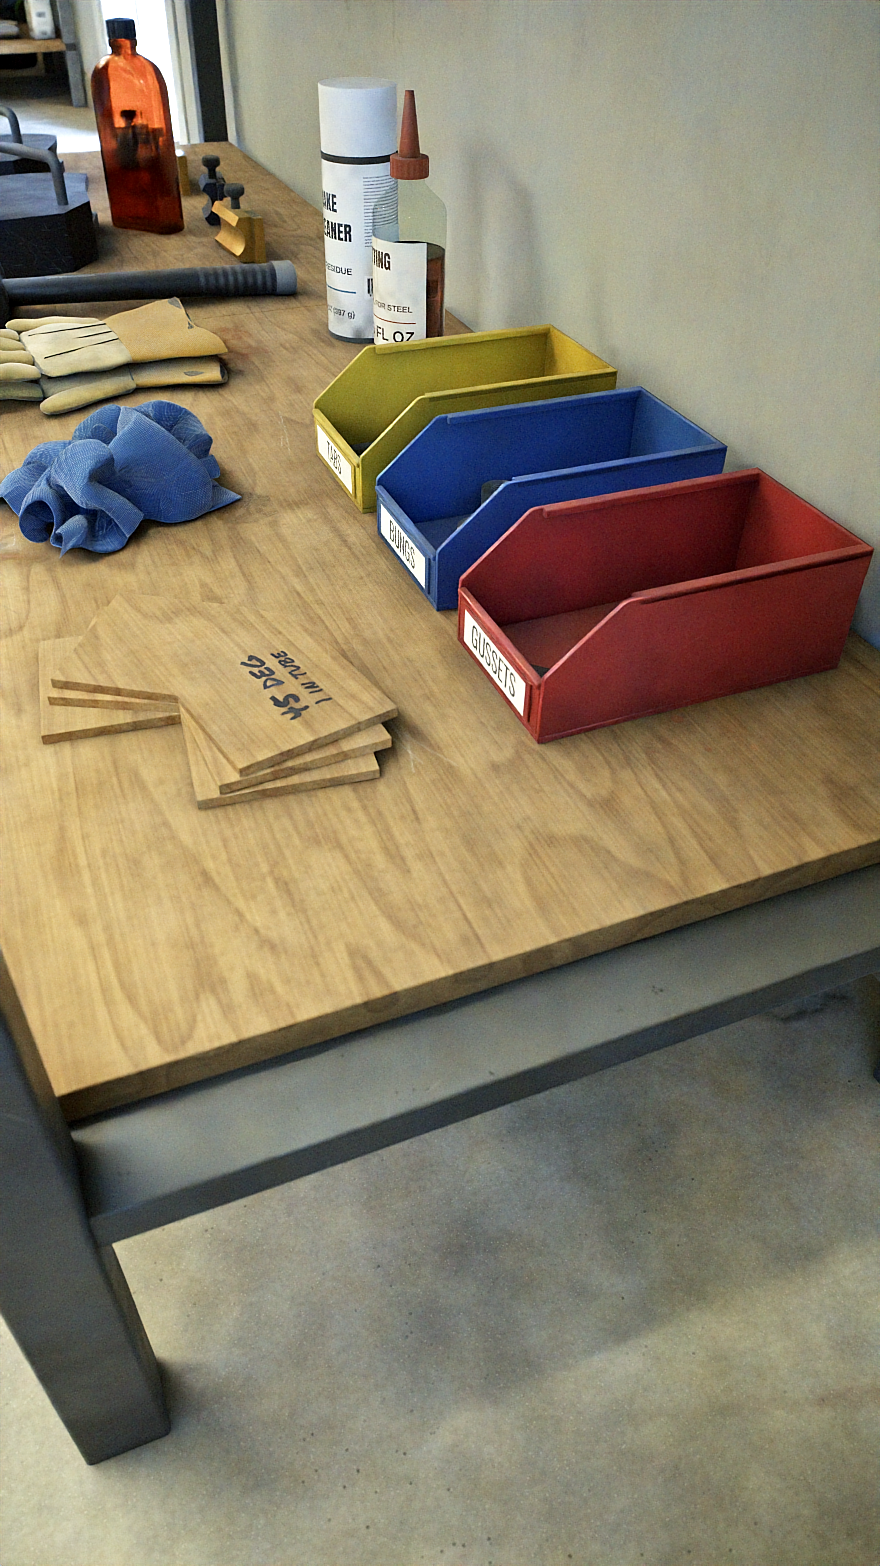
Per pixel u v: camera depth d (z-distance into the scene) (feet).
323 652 1.930
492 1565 1.552
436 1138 2.075
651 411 2.374
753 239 2.211
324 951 1.487
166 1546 1.563
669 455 2.132
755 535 2.138
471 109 3.204
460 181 3.387
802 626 1.910
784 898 1.660
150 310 3.188
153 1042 1.369
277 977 1.451
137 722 1.840
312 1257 1.895
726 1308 1.838
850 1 1.837
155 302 3.233
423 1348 1.782
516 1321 1.817
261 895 1.564
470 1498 1.617
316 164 4.616
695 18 2.208
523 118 2.940
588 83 2.617
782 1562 1.558
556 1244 1.920
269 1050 1.412
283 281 3.593
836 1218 1.963
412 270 2.833
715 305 2.376
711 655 1.865
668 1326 1.814
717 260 2.333
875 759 1.820
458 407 2.384
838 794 1.751
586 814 1.705
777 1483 1.637
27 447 2.706
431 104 3.446
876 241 1.916
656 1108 2.132
